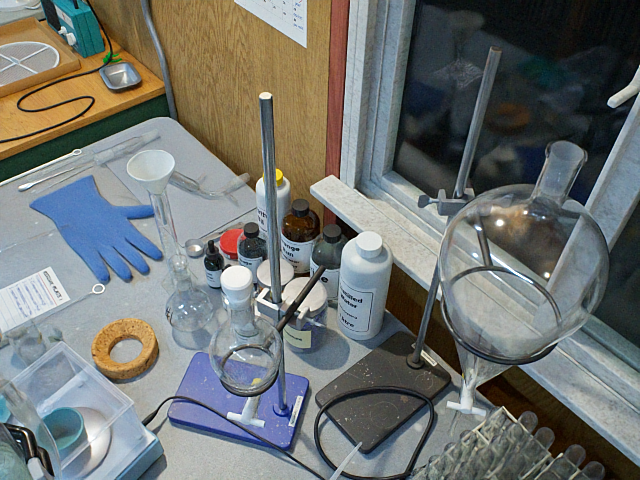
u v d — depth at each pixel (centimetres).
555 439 117.4
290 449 96.3
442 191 76.1
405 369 104.2
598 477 112.7
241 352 108.2
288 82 113.8
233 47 123.7
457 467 85.8
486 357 61.1
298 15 101.3
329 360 107.4
